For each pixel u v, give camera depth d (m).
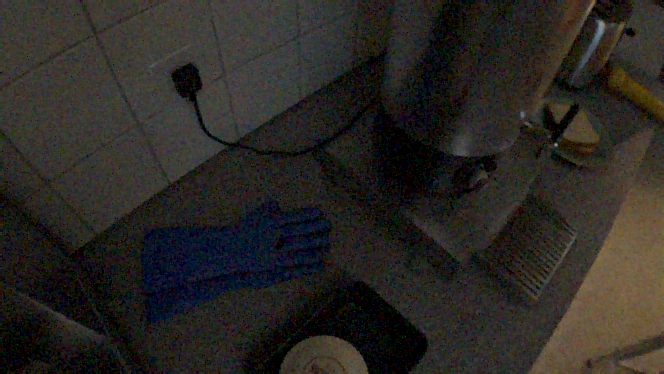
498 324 0.500
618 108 0.774
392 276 0.542
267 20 0.540
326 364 0.403
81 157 0.457
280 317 0.507
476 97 0.381
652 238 1.587
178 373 0.459
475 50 0.337
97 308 0.455
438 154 0.473
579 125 0.688
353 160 0.577
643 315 1.368
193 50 0.481
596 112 0.760
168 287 0.514
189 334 0.489
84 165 0.468
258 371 0.419
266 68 0.610
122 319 0.495
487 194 0.546
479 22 0.313
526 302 0.511
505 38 0.315
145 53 0.433
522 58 0.330
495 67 0.344
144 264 0.526
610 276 1.479
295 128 0.701
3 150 0.364
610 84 0.787
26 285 0.291
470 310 0.513
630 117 0.759
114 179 0.525
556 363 1.280
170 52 0.459
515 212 0.582
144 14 0.396
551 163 0.668
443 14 0.330
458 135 0.435
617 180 0.649
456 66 0.362
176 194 0.616
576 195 0.627
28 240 0.367
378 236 0.578
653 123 0.753
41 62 0.341
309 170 0.647
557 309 0.509
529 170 0.574
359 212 0.602
